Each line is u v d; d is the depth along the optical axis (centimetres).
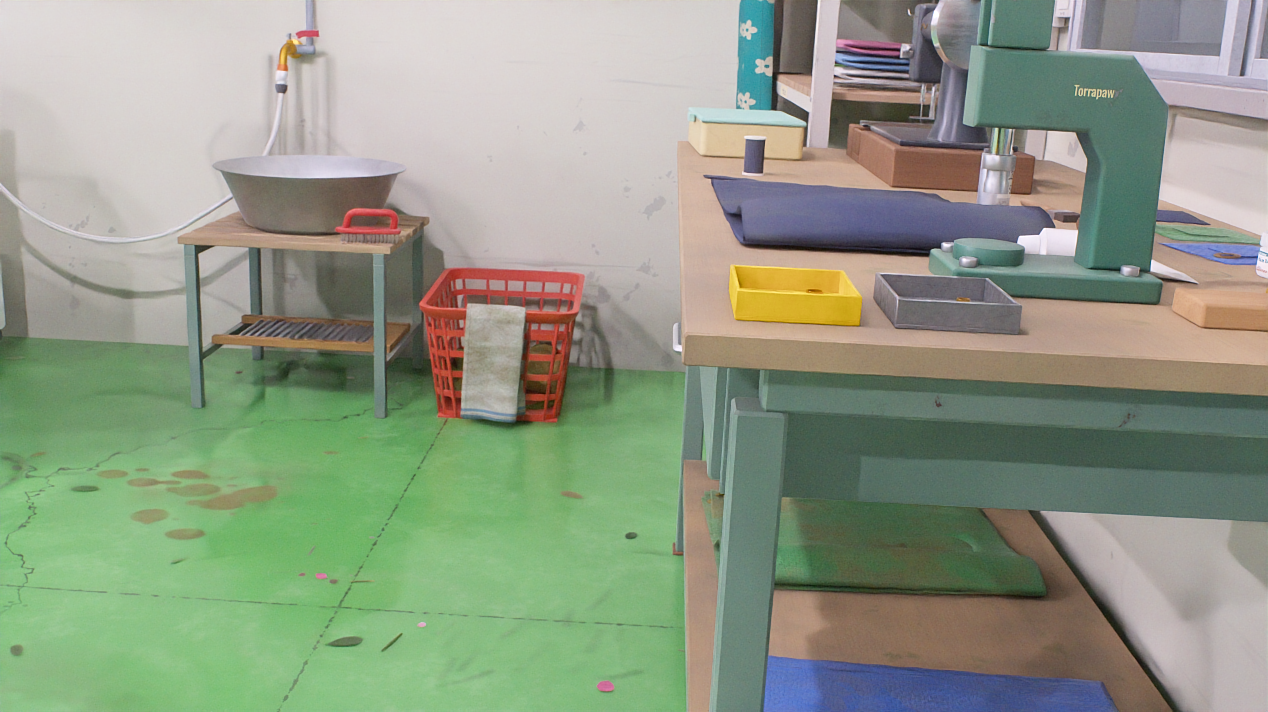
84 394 323.9
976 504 100.5
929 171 171.9
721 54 348.0
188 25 350.5
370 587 222.6
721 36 346.7
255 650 198.5
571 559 238.6
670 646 206.7
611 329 369.8
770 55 312.1
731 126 200.5
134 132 359.0
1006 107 100.0
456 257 365.6
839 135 352.7
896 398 88.3
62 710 178.3
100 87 355.9
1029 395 87.9
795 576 183.3
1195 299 94.6
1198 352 85.8
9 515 245.2
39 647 195.4
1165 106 99.6
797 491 100.7
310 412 318.4
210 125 357.8
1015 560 188.6
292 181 303.7
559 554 240.5
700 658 162.5
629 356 371.8
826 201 121.8
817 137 233.3
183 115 357.3
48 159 361.9
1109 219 102.1
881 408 88.5
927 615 177.6
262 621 208.1
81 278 371.1
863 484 100.4
